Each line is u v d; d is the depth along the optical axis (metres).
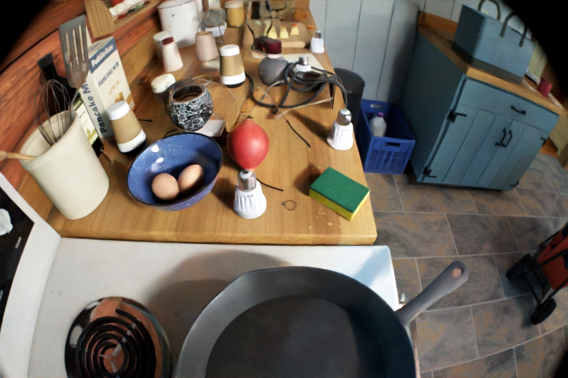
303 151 0.512
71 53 0.252
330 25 1.337
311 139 0.532
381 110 1.773
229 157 0.506
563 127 1.867
